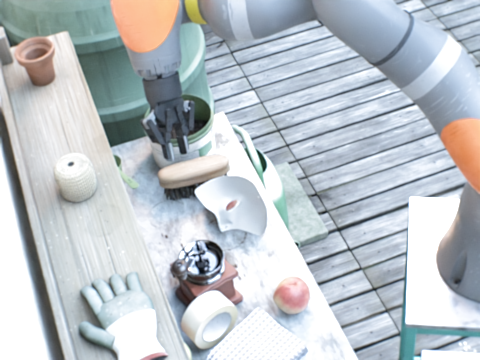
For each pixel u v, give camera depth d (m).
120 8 1.594
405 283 2.231
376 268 3.008
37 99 1.839
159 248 2.038
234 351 1.734
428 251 1.909
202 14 1.665
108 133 2.379
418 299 1.821
